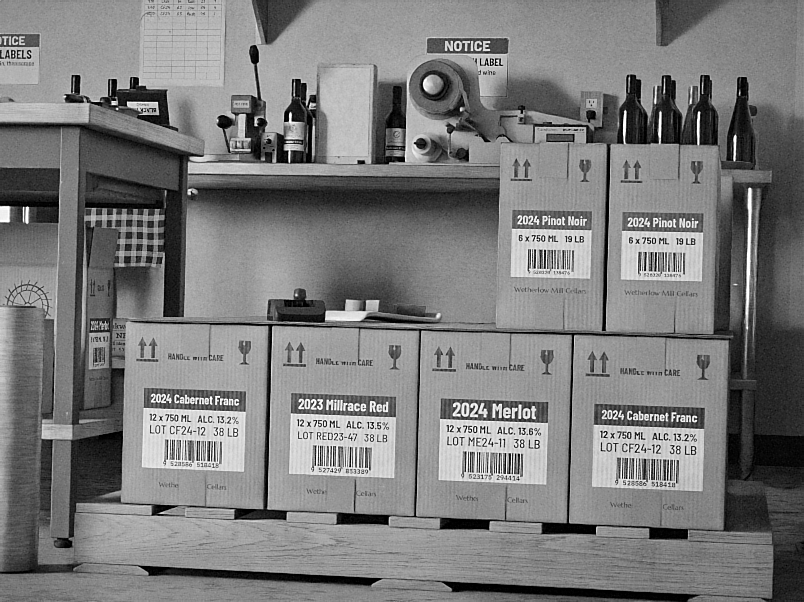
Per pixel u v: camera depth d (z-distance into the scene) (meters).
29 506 3.342
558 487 3.236
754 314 5.437
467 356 3.263
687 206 3.210
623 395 3.219
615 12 6.216
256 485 3.325
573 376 3.234
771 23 6.132
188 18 6.458
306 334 3.311
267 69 6.413
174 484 3.350
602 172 3.236
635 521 3.213
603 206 3.235
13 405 3.321
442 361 3.270
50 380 3.997
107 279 4.266
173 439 3.351
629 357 3.217
